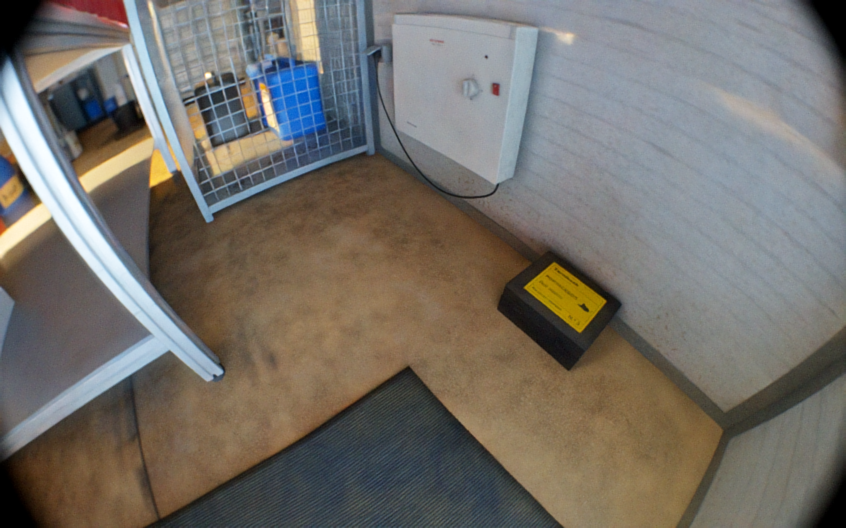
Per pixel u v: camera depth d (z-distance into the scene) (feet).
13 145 0.501
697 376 1.841
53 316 1.445
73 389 1.141
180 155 2.714
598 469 1.674
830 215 0.756
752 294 1.310
